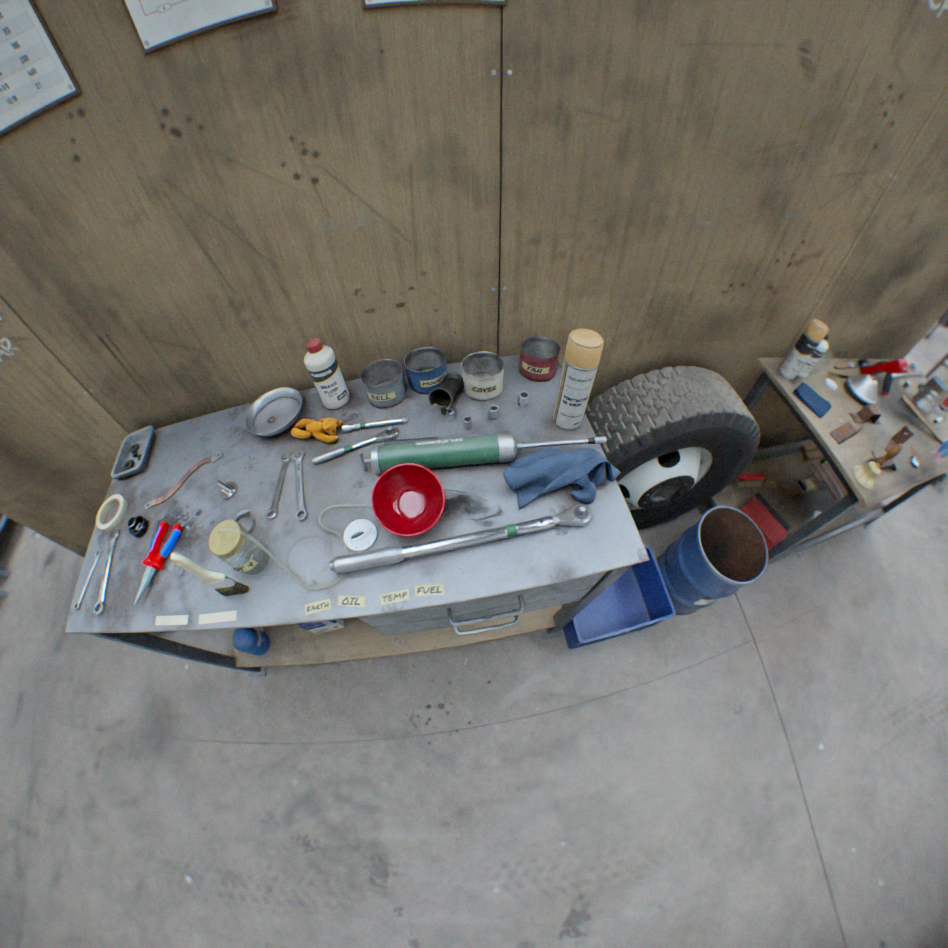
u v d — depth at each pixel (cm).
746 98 38.8
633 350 96.3
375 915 74.0
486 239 64.3
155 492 70.2
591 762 103.9
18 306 42.5
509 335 86.5
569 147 49.5
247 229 51.5
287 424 74.3
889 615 116.7
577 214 61.4
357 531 63.0
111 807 82.5
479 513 65.4
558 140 48.3
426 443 67.7
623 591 138.5
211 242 51.1
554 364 81.0
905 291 78.0
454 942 69.1
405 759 106.8
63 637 121.5
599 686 119.0
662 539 150.6
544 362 79.1
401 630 77.7
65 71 20.0
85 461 85.0
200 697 114.6
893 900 51.8
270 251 56.6
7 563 143.3
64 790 81.6
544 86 39.9
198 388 78.1
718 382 94.5
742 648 120.8
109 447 83.9
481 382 76.2
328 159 45.4
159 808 86.5
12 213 30.1
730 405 88.4
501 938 69.7
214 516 66.2
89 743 95.6
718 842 80.8
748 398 111.8
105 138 29.4
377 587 58.2
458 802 98.2
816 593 129.2
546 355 87.3
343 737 110.5
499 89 40.0
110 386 68.0
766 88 36.5
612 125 45.8
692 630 127.4
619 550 60.4
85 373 62.2
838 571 133.5
